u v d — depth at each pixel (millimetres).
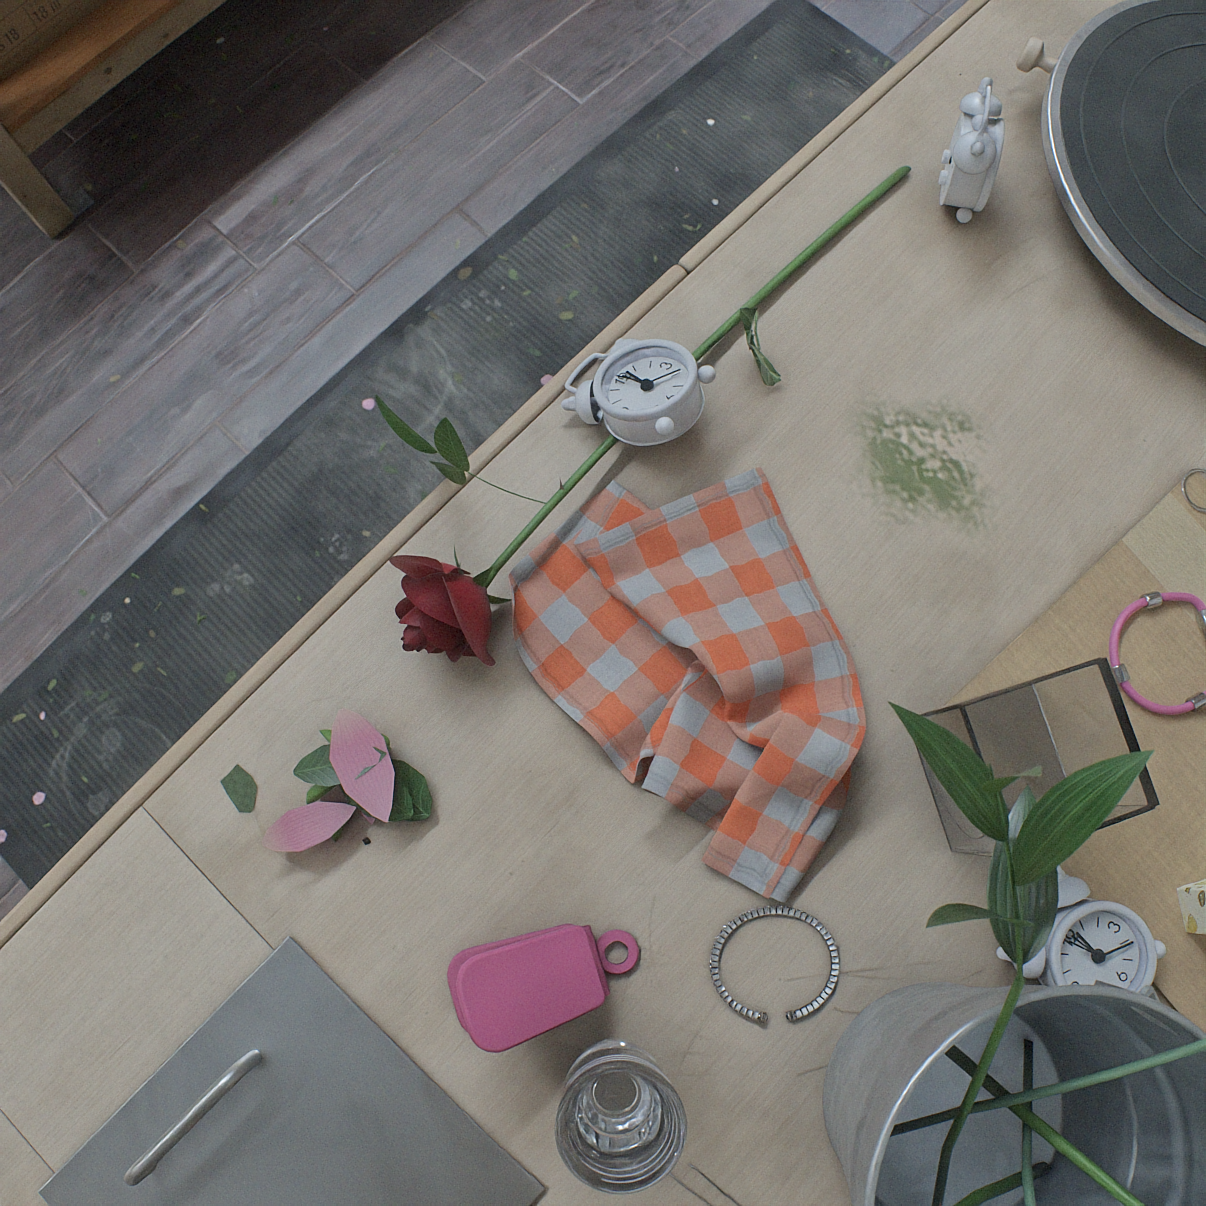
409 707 502
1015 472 537
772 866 476
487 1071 459
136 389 1518
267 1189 440
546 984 440
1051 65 564
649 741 485
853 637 513
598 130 1643
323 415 1503
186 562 1444
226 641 1416
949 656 511
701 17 1711
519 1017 428
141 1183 439
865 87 1670
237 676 1403
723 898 480
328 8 1712
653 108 1652
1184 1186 352
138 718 1386
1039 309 563
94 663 1405
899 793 493
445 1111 450
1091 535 528
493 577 494
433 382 1518
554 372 1524
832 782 456
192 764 494
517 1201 440
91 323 1548
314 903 478
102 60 1403
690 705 488
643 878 482
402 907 478
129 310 1553
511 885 481
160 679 1401
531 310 1550
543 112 1652
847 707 489
